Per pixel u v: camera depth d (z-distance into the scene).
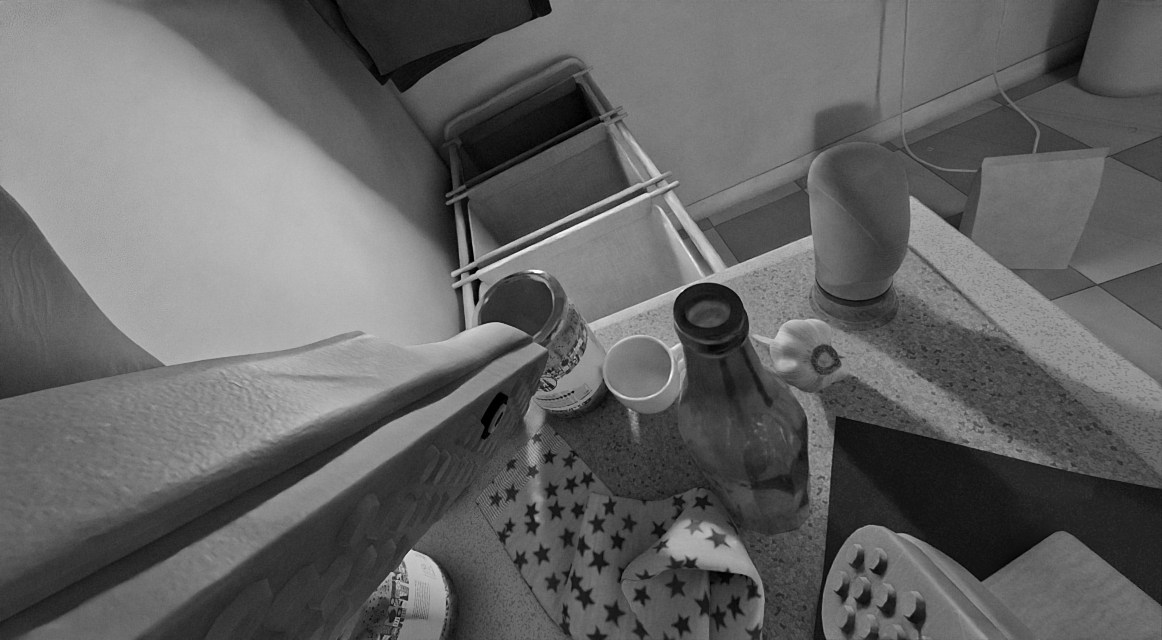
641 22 1.227
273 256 0.562
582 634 0.341
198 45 0.603
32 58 0.397
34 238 0.266
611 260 0.908
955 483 0.311
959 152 1.440
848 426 0.356
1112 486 0.280
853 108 1.489
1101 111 1.331
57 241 0.354
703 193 1.644
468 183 1.098
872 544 0.061
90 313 0.277
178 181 0.481
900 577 0.054
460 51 0.926
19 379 0.233
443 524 0.451
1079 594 0.258
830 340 0.363
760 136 1.515
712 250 0.698
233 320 0.470
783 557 0.325
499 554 0.411
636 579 0.334
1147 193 1.155
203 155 0.529
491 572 0.405
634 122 1.422
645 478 0.395
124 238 0.403
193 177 0.502
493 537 0.423
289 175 0.663
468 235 1.325
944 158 1.449
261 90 0.690
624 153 0.946
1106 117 1.315
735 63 1.337
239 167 0.575
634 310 0.511
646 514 0.374
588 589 0.347
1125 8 1.197
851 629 0.057
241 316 0.481
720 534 0.324
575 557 0.361
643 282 0.961
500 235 1.172
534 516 0.416
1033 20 1.367
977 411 0.329
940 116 1.539
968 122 1.491
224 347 0.447
